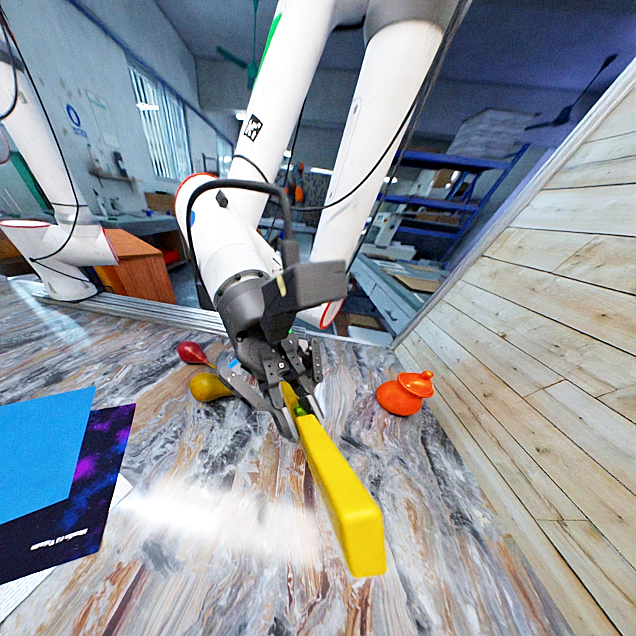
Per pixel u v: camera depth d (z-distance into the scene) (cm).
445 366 45.2
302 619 20.9
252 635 19.7
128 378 44.2
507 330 34.4
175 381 45.0
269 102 23.2
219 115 465.7
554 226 30.8
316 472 10.4
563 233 29.6
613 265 24.4
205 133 423.5
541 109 316.0
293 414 19.8
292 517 27.7
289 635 20.0
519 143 350.8
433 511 30.1
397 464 35.4
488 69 284.0
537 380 29.3
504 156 217.6
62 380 41.7
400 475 33.9
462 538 27.9
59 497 26.4
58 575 21.4
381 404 44.9
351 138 24.8
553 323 28.8
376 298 125.9
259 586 22.3
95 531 24.2
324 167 798.4
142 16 239.6
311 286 9.1
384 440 38.9
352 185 27.1
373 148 24.2
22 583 20.6
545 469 26.8
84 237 55.0
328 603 21.9
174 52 298.3
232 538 25.3
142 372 46.0
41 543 23.0
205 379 36.9
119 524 25.1
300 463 33.6
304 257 444.2
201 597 21.3
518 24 218.5
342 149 26.3
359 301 319.9
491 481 32.5
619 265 24.0
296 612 21.2
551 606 23.6
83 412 36.4
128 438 33.7
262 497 29.1
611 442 22.2
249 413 40.4
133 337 56.2
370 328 207.9
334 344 65.3
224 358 53.4
